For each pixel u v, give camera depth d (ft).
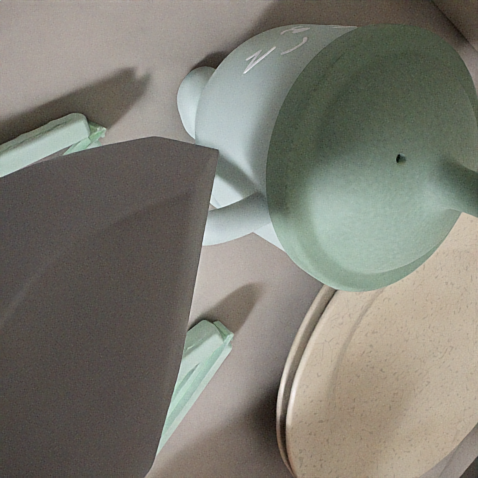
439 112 0.481
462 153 0.502
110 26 0.613
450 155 0.484
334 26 0.563
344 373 0.954
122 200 0.220
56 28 0.584
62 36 0.591
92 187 0.226
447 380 1.151
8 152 0.565
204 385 0.814
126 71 0.642
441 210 0.503
